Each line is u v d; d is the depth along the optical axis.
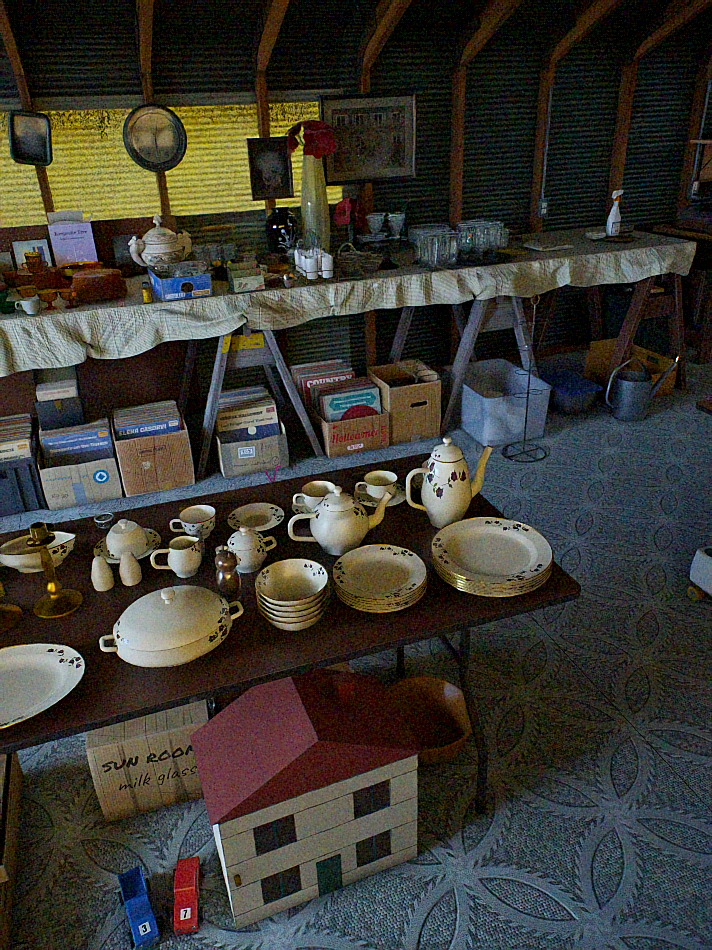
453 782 1.981
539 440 3.969
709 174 5.087
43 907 1.714
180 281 3.373
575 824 1.854
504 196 4.768
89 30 3.542
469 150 4.564
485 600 1.508
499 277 3.804
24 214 3.896
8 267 3.810
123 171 3.968
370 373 4.051
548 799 1.923
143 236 3.871
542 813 1.886
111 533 1.690
